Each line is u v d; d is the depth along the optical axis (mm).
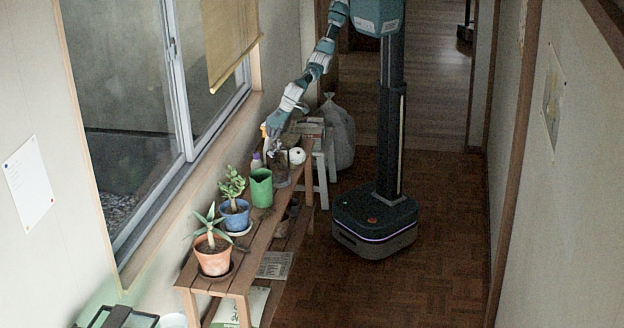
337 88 5426
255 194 2780
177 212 2410
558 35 1684
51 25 1535
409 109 5007
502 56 3490
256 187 2755
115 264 1962
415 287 3165
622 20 977
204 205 2728
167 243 2370
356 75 5671
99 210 1845
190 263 2483
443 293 3112
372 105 5096
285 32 3825
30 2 1437
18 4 1392
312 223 3556
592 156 1211
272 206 2822
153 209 2405
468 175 4094
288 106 2731
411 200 3430
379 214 3324
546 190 1739
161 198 2472
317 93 4393
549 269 1573
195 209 2628
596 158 1176
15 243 1460
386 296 3117
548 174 1727
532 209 1976
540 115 1948
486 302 3033
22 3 1407
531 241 1932
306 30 4186
